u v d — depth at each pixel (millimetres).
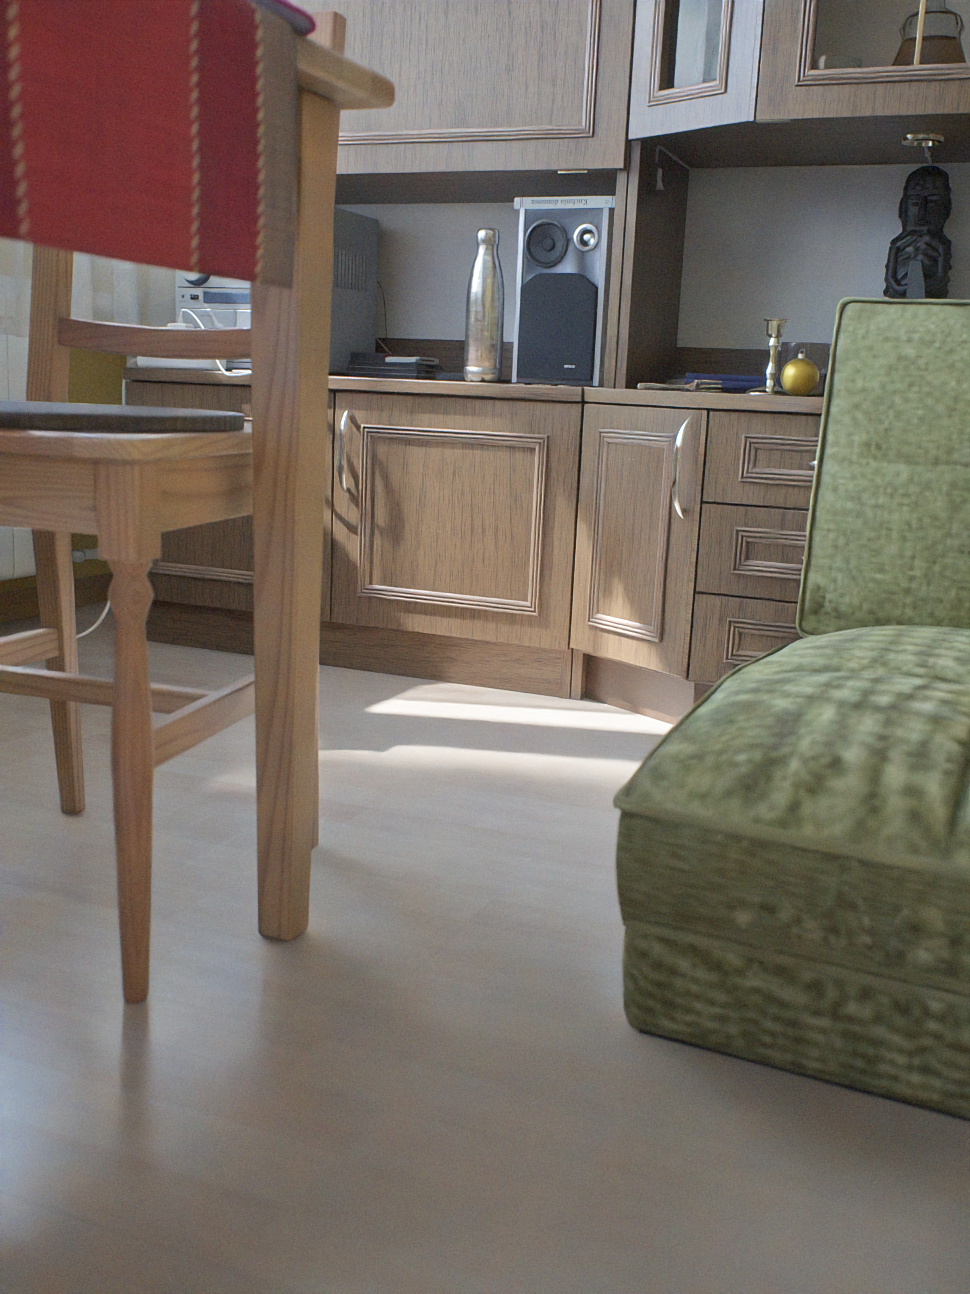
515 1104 919
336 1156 848
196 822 1467
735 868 926
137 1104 898
